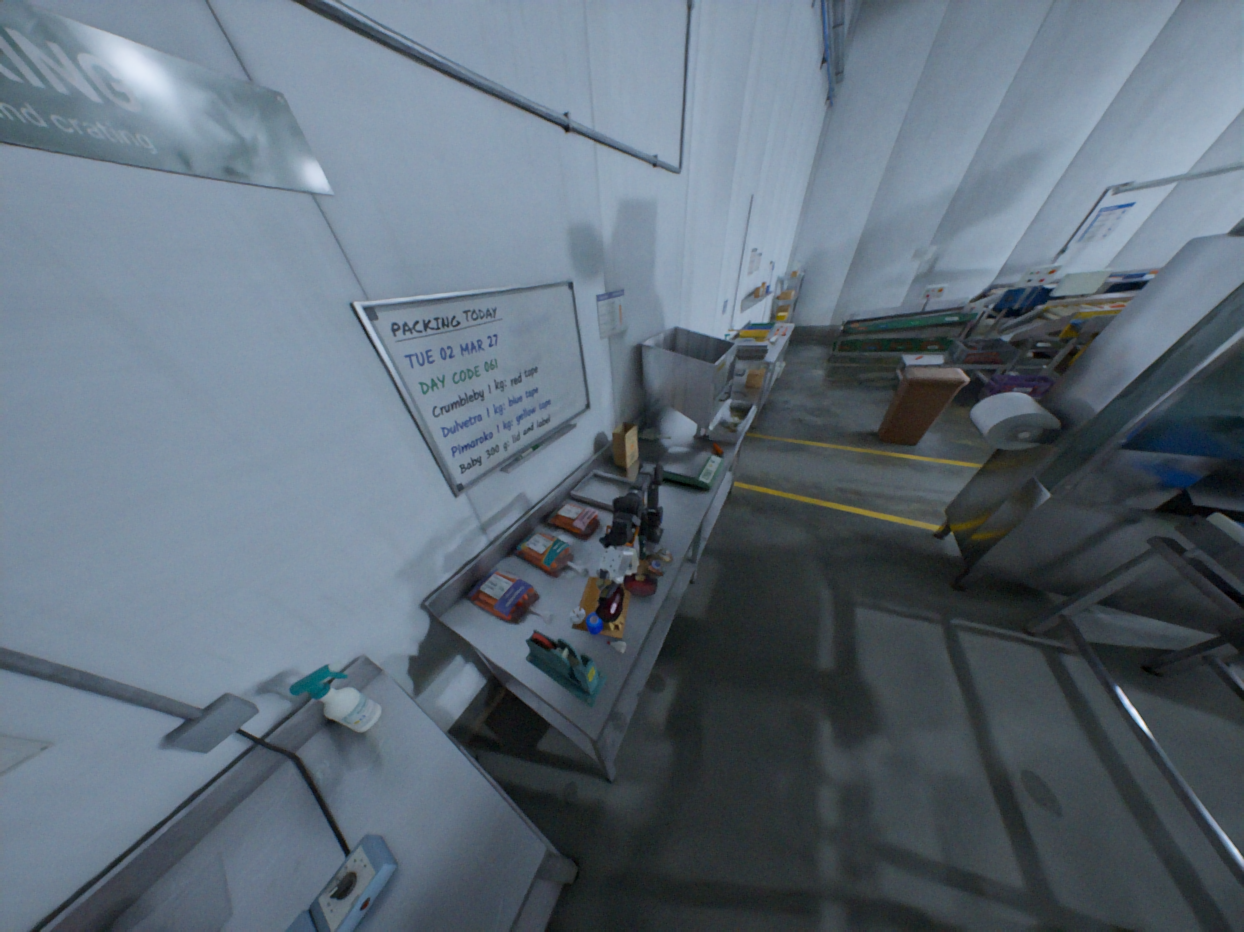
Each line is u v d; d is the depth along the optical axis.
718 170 2.433
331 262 0.705
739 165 2.804
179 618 0.657
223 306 0.602
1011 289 4.863
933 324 5.480
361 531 0.888
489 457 1.201
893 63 5.453
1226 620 1.501
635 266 1.767
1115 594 1.619
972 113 5.353
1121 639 1.726
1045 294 4.757
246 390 0.647
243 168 0.586
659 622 1.722
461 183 0.891
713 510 2.445
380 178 0.744
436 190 0.843
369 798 0.770
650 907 1.140
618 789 1.375
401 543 0.996
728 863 1.199
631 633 1.026
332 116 0.665
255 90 0.583
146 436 0.571
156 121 0.519
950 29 5.118
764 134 3.183
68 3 0.467
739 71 2.296
